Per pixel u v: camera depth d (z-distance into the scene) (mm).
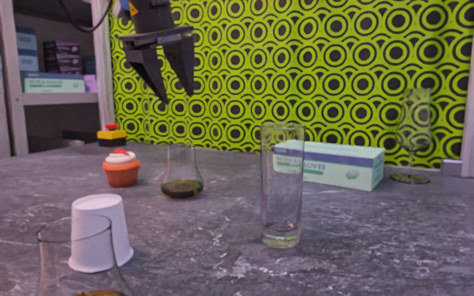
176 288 335
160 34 486
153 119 1214
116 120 1301
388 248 421
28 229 477
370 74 874
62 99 1191
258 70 1015
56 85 1204
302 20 940
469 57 769
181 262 386
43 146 1396
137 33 499
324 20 904
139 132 1285
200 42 1104
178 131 1192
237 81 1051
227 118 1074
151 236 455
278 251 413
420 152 849
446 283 345
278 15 967
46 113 1611
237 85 1053
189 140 1161
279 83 993
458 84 788
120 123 1292
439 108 828
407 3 818
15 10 1424
